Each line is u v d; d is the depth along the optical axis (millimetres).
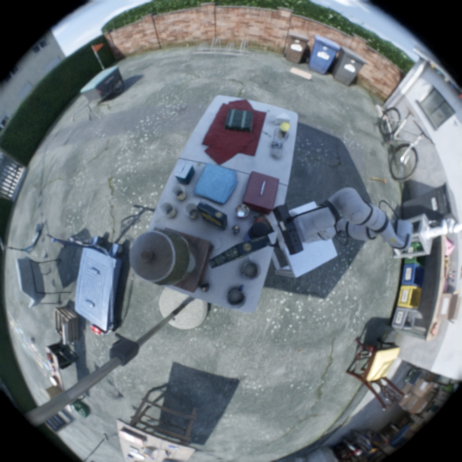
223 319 1492
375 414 973
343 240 1626
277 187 849
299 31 1566
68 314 1328
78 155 1866
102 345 1390
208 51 2461
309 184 1738
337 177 1765
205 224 896
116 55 2505
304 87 2131
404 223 371
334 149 1847
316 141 1860
